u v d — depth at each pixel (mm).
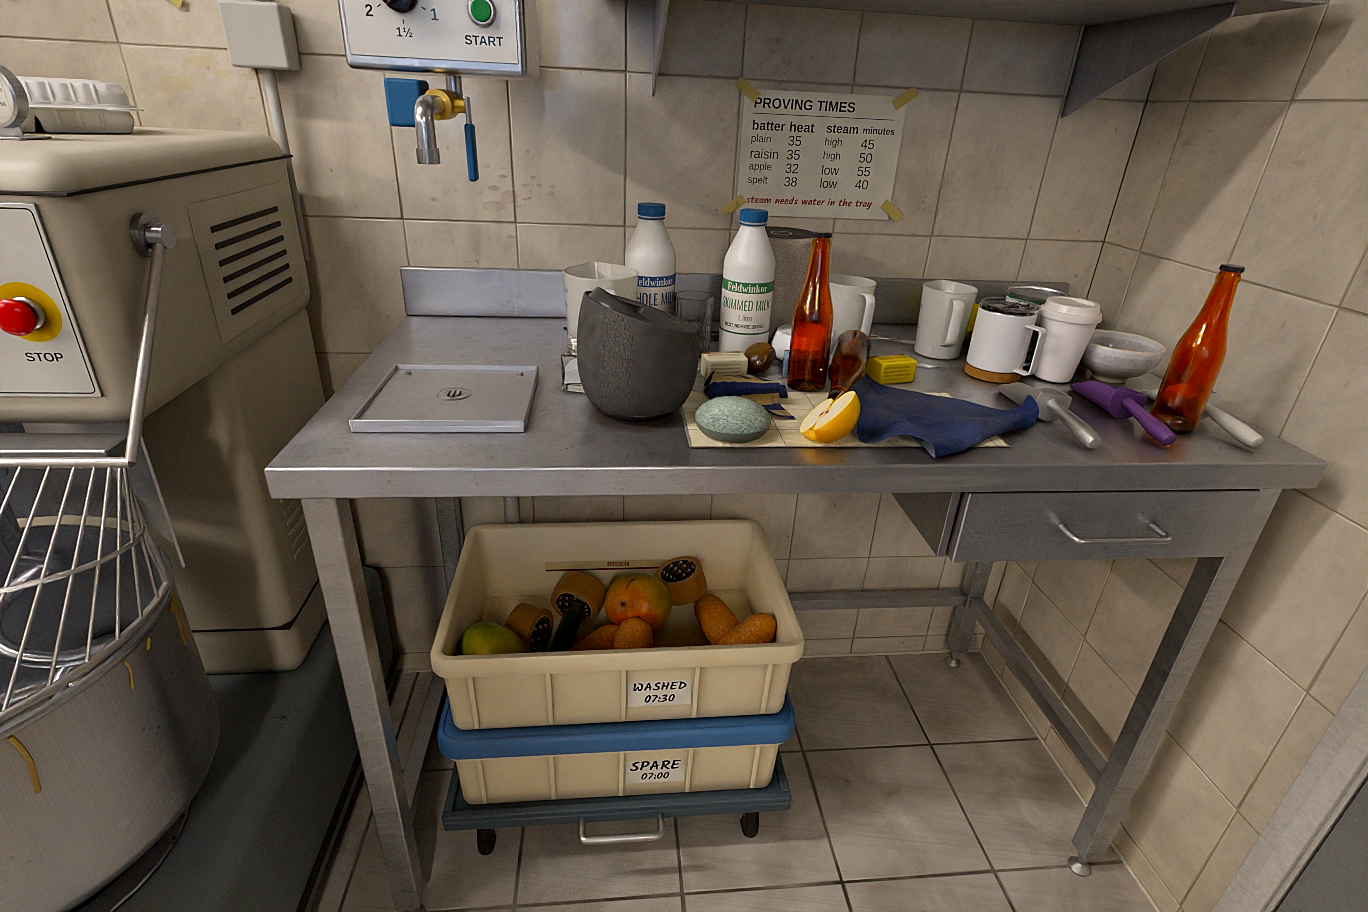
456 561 1540
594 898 1268
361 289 1325
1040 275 1448
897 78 1255
